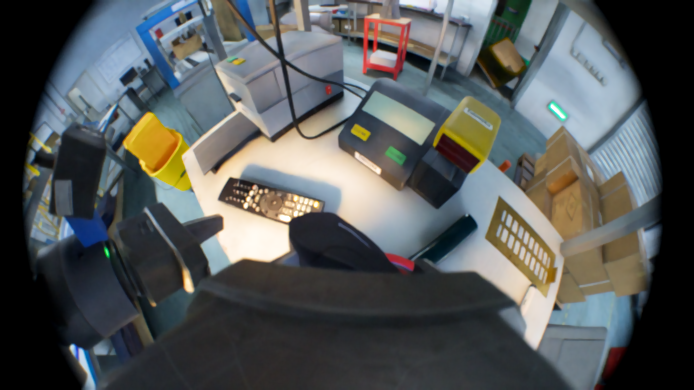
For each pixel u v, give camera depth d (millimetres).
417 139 272
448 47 1854
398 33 2205
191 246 115
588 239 151
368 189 320
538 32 1284
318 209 277
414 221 292
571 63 593
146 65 1824
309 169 342
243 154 368
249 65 244
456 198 307
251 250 278
